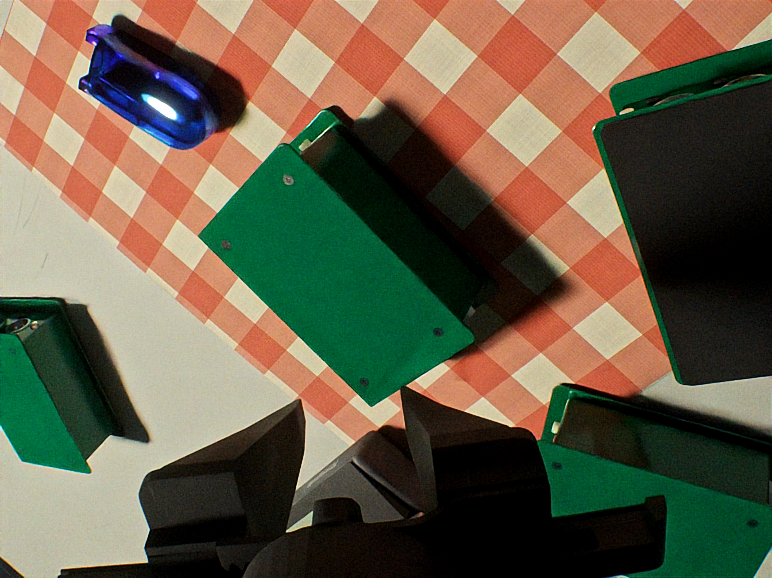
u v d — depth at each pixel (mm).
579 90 341
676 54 317
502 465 212
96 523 731
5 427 601
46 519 772
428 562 193
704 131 282
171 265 497
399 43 362
